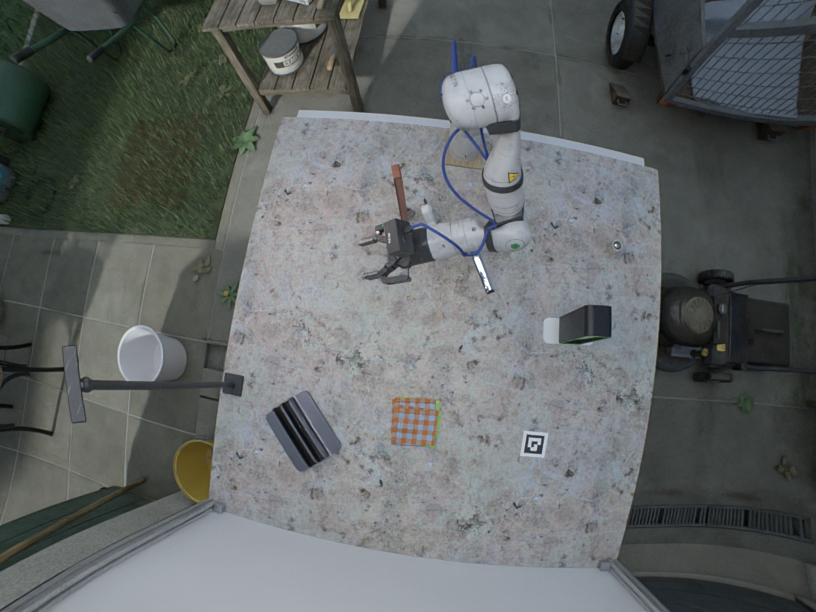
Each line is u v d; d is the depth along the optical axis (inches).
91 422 77.42
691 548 63.12
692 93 60.72
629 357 43.69
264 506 44.68
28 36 96.41
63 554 37.52
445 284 46.74
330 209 49.19
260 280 48.64
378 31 85.31
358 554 40.96
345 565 37.68
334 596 30.90
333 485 44.48
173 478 74.13
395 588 34.11
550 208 47.01
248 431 46.14
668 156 75.28
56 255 84.70
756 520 65.79
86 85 92.56
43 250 85.46
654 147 75.83
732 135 74.70
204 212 81.12
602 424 42.89
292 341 47.24
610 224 46.11
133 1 73.08
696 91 60.17
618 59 72.36
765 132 72.00
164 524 34.68
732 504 63.56
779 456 64.00
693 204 73.31
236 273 79.04
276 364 47.01
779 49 60.26
